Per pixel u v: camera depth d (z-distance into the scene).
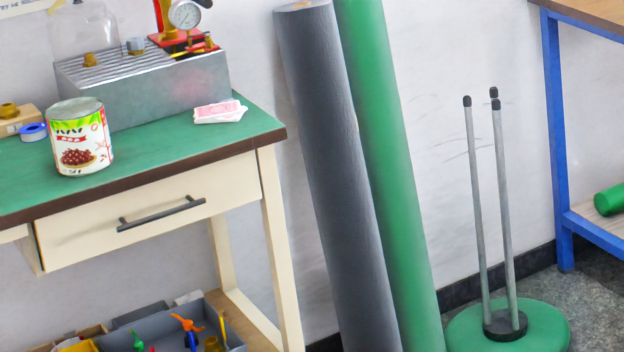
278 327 2.961
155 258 2.726
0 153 2.283
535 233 3.396
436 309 2.953
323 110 2.702
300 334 2.466
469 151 2.897
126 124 2.349
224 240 2.732
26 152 2.279
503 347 2.993
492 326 3.042
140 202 2.199
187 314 2.617
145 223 2.168
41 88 2.490
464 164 3.191
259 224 2.865
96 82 2.299
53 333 2.623
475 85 3.154
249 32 2.739
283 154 2.862
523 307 3.160
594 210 3.334
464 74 3.125
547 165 3.366
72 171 2.150
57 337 2.630
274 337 2.568
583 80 3.375
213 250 2.744
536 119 3.304
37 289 2.580
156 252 2.724
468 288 3.279
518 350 2.976
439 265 3.217
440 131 3.120
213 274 2.822
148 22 2.594
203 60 2.414
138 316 2.664
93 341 2.591
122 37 2.567
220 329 2.572
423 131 3.088
